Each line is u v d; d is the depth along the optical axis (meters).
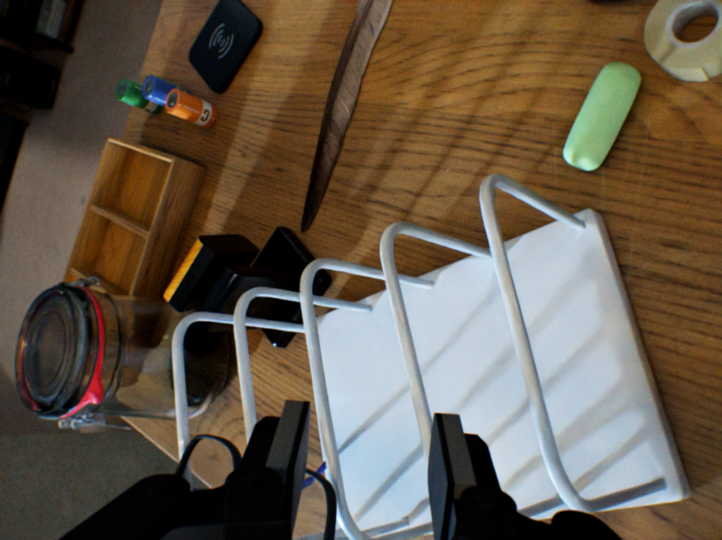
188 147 0.722
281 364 0.575
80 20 2.677
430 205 0.504
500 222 0.464
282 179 0.616
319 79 0.608
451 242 0.388
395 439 0.466
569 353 0.398
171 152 0.741
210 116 0.692
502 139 0.474
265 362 0.588
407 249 0.511
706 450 0.360
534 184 0.452
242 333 0.388
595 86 0.411
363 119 0.564
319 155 0.590
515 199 0.459
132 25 2.396
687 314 0.378
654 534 0.368
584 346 0.393
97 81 2.491
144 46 2.315
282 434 0.162
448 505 0.148
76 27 2.690
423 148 0.518
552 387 0.401
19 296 2.588
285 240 0.577
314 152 0.595
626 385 0.375
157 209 0.667
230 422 0.603
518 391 0.415
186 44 0.761
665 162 0.400
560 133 0.447
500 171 0.471
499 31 0.492
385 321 0.490
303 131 0.609
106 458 1.188
